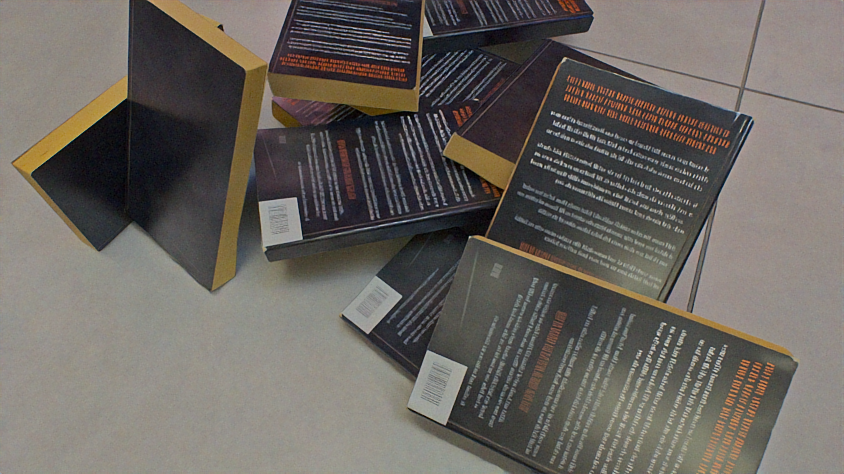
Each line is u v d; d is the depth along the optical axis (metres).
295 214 0.365
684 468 0.284
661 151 0.311
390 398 0.366
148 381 0.381
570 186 0.326
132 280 0.427
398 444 0.350
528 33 0.502
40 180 0.357
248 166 0.359
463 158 0.375
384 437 0.352
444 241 0.408
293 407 0.366
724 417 0.281
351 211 0.366
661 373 0.291
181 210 0.391
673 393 0.288
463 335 0.318
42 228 0.460
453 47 0.497
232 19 0.613
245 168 0.357
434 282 0.391
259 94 0.328
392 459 0.345
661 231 0.312
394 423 0.357
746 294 0.397
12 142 0.518
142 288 0.423
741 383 0.281
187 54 0.328
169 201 0.396
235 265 0.416
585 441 0.297
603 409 0.297
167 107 0.358
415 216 0.363
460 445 0.348
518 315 0.313
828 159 0.463
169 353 0.392
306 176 0.385
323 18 0.444
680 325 0.291
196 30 0.322
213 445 0.355
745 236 0.425
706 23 0.571
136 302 0.416
